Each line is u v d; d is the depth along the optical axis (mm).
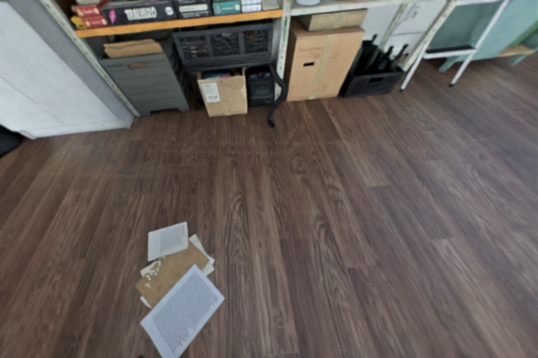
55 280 736
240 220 833
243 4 817
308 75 1140
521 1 1010
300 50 1001
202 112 1291
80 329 643
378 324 607
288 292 670
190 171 1005
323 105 1260
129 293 696
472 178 887
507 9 1039
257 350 588
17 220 896
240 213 852
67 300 695
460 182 878
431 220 786
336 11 934
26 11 687
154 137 1174
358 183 906
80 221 874
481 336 577
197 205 887
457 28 1264
